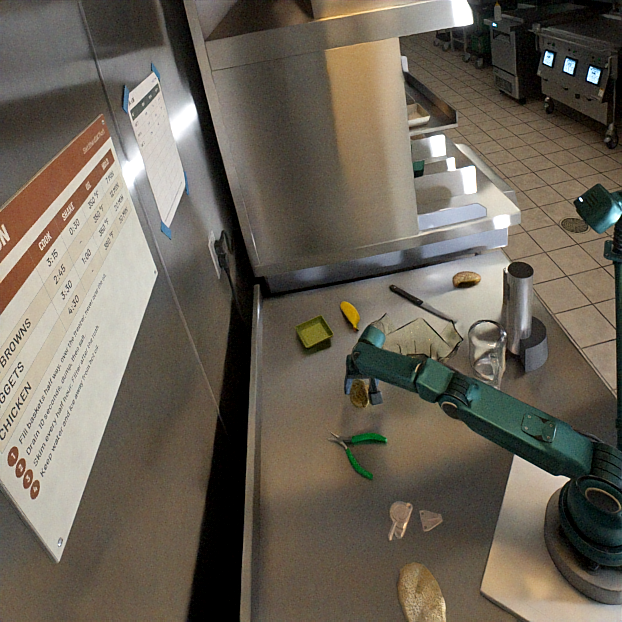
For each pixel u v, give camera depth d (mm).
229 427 920
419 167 1546
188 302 848
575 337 1786
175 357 715
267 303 1327
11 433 322
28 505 318
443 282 1277
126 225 636
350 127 1257
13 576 289
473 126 4064
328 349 1121
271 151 1263
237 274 1370
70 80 564
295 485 806
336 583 645
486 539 664
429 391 687
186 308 828
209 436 783
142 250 674
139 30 889
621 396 676
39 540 321
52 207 458
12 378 339
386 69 1217
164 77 1009
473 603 590
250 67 1193
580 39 3256
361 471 801
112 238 582
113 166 635
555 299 2007
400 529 699
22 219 403
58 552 334
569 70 3421
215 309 1030
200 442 731
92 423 432
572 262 2209
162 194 832
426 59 6550
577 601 558
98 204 564
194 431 717
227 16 1682
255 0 2186
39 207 434
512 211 1384
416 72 6016
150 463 539
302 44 1185
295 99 1225
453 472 777
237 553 776
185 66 1238
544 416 623
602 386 871
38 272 408
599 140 3351
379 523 718
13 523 303
